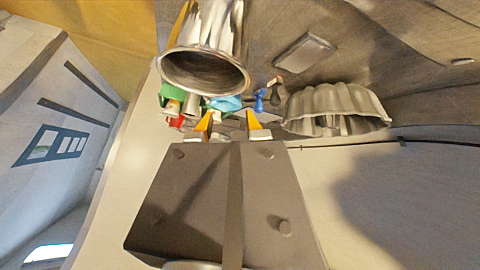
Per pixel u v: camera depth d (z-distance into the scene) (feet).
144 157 4.676
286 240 0.170
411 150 1.043
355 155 1.454
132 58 6.821
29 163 5.449
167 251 0.174
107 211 3.681
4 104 3.995
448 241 0.870
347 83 1.070
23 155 5.131
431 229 0.908
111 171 4.185
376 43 0.688
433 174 0.933
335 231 1.346
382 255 1.041
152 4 3.917
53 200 7.326
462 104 0.813
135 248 0.180
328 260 1.316
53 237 7.085
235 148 0.336
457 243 0.853
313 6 0.609
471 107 0.792
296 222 0.187
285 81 1.214
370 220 1.137
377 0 0.469
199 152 0.345
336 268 1.248
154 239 0.188
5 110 4.058
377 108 0.876
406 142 1.083
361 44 0.721
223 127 2.449
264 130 0.398
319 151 1.924
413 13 0.475
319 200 1.649
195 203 0.237
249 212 0.213
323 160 1.817
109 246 3.348
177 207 0.232
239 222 0.186
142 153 4.709
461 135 0.891
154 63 6.206
